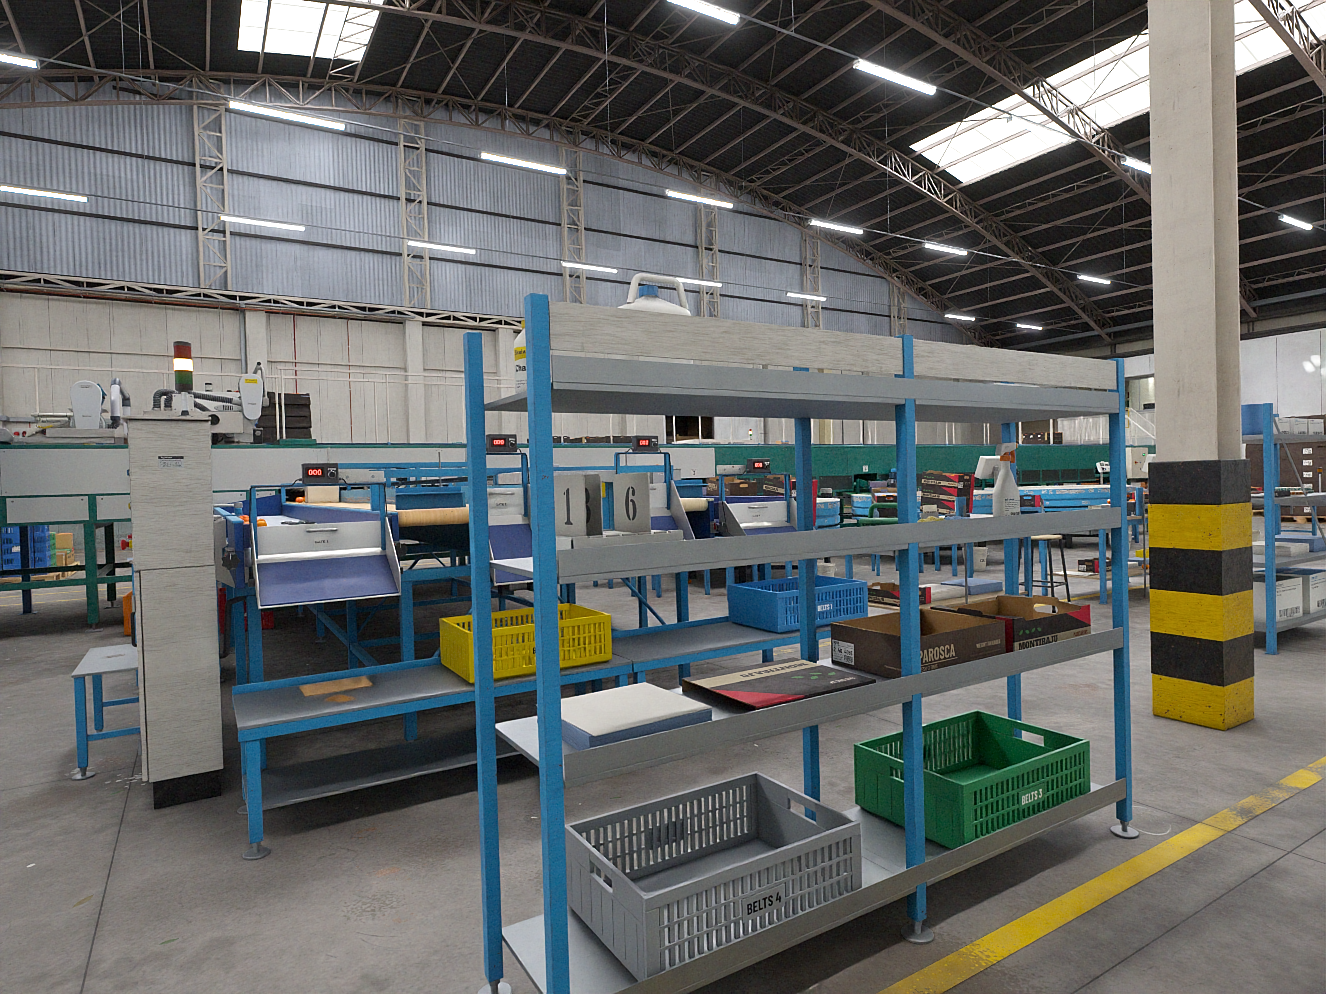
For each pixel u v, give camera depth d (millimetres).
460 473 3769
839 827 1806
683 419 32132
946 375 1979
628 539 1663
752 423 28414
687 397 1601
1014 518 2119
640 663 3197
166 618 2858
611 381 1463
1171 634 3527
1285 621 4901
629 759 1483
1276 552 5099
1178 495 3482
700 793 2058
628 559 1482
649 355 1514
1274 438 4702
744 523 4179
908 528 1896
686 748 1552
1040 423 35575
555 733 1403
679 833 2023
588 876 1745
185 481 2889
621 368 1474
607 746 1458
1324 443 14697
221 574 4068
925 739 2527
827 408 1949
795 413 2070
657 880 1942
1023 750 2521
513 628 2938
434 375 10253
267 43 18176
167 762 2859
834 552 1766
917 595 1913
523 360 1726
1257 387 26423
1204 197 3375
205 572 2923
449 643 3063
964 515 5593
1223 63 3497
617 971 1609
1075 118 21389
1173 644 3522
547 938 1415
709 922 1605
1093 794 2323
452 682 2909
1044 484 21844
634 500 1764
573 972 1610
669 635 3683
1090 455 14846
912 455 1904
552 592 1400
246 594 3087
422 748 3026
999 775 2110
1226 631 3366
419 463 6661
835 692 1770
